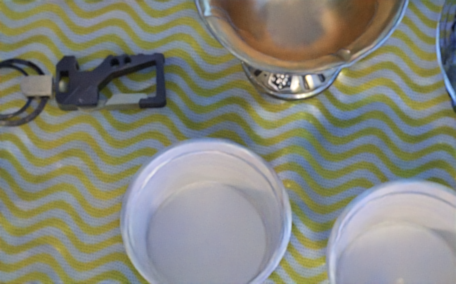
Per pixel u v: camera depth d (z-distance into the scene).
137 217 0.519
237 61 0.571
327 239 0.541
